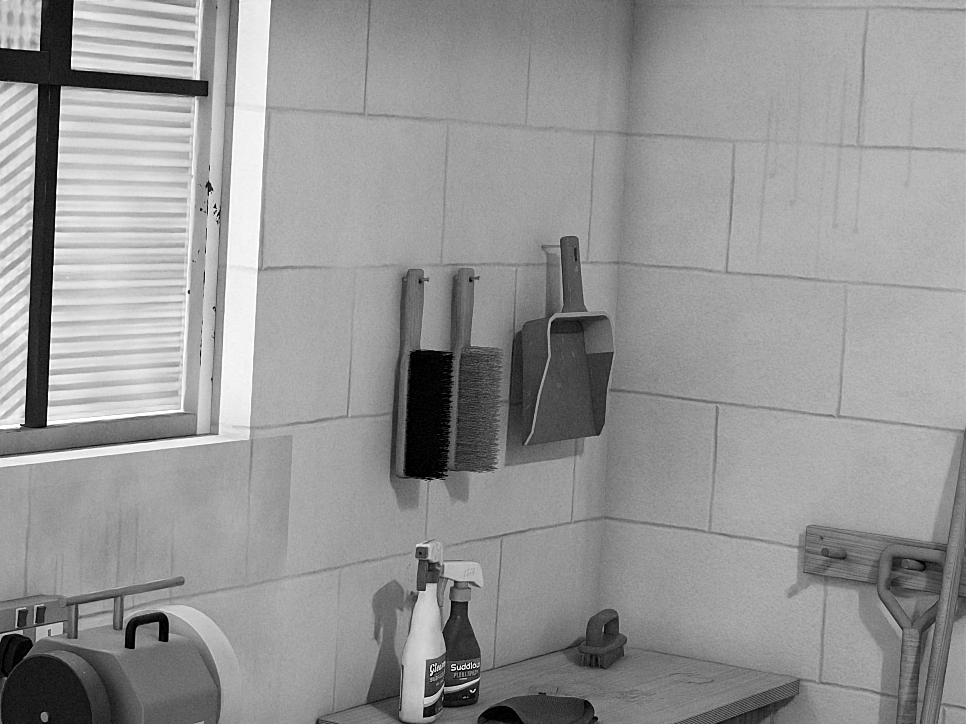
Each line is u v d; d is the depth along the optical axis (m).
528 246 3.990
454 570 3.705
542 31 3.962
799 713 4.096
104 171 3.252
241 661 3.447
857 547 4.003
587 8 4.075
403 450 3.685
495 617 4.015
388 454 3.707
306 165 3.463
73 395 3.243
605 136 4.166
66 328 3.219
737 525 4.144
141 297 3.339
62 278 3.202
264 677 3.496
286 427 3.483
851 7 3.989
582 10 4.062
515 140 3.925
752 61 4.091
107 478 3.168
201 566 3.350
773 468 4.103
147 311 3.353
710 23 4.130
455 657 3.711
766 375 4.102
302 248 3.474
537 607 4.126
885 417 3.988
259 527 3.452
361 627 3.690
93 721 2.748
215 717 2.881
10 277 3.121
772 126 4.076
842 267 4.018
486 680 3.925
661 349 4.209
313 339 3.517
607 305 4.228
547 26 3.973
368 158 3.589
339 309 3.564
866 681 4.027
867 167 3.986
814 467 4.061
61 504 3.099
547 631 4.162
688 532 4.196
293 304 3.469
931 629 3.960
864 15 3.977
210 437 3.408
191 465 3.311
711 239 4.147
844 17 3.996
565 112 4.047
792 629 4.097
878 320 3.987
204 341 3.419
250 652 3.463
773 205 4.081
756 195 4.097
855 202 4.000
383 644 3.745
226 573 3.399
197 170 3.404
